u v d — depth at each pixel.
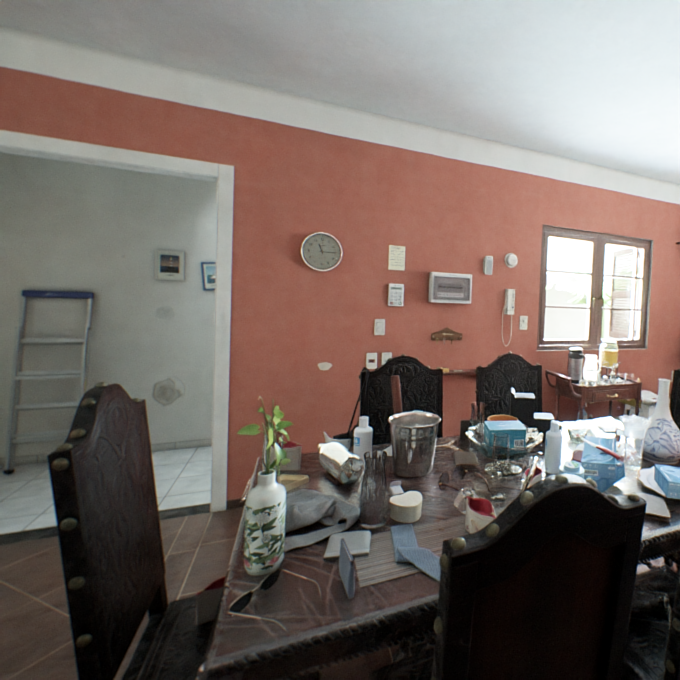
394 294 3.027
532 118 2.904
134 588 1.035
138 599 1.053
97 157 2.285
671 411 2.228
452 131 3.184
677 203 4.293
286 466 1.517
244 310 2.636
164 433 3.530
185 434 3.596
